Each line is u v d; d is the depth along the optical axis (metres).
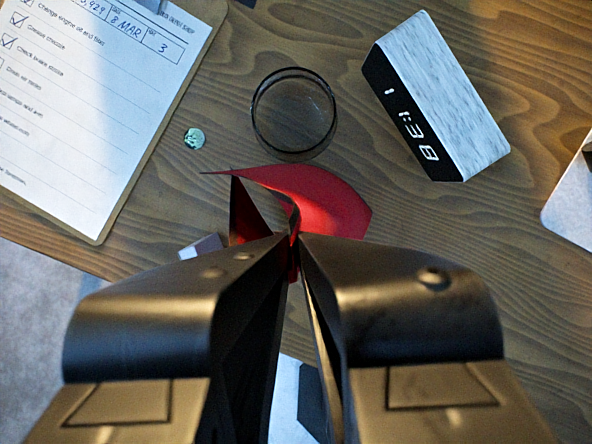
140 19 0.399
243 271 0.062
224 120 0.411
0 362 1.327
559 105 0.398
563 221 0.407
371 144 0.408
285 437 0.582
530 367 0.428
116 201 0.419
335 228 0.175
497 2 0.390
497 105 0.400
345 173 0.412
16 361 1.324
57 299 1.297
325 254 0.071
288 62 0.402
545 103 0.399
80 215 0.422
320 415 0.567
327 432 0.492
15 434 1.352
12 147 0.417
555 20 0.390
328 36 0.399
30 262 1.287
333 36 0.398
